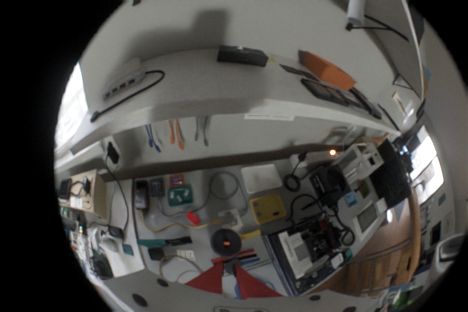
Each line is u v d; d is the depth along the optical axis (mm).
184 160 551
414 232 456
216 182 517
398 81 489
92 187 126
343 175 638
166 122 363
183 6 78
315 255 339
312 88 210
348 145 1076
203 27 176
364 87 515
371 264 939
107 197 246
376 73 431
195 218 401
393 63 347
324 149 959
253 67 201
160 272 238
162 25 98
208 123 449
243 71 180
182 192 445
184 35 170
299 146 800
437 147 1245
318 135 769
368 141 1005
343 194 570
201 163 616
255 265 389
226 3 129
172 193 426
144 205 334
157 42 138
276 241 385
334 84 315
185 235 369
